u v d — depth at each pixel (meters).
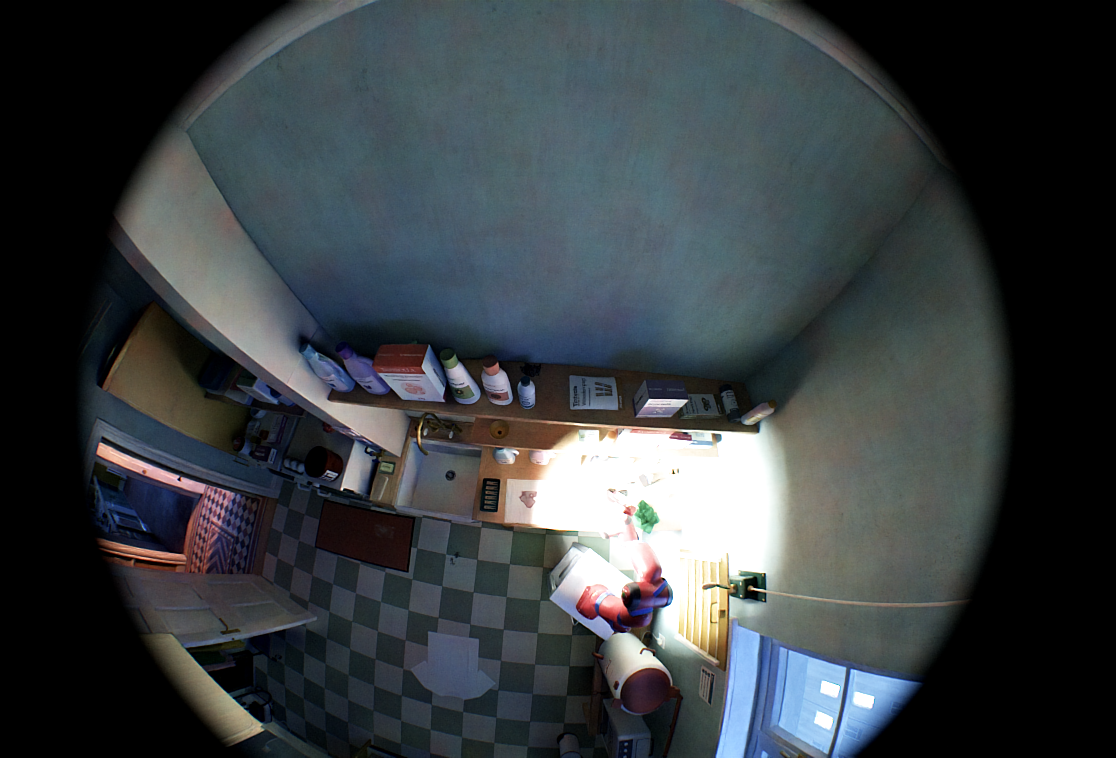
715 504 1.154
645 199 0.462
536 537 2.204
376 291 0.738
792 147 0.276
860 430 0.462
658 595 0.794
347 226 0.524
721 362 0.930
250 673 1.026
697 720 0.696
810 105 0.191
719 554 1.012
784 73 0.165
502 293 0.744
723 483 1.118
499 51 0.232
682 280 0.636
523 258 0.632
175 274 0.274
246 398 0.992
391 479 1.552
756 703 0.554
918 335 0.283
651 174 0.412
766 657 0.639
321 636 1.565
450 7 0.153
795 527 0.644
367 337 0.958
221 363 1.011
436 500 1.739
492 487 1.545
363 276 0.680
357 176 0.412
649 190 0.443
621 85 0.273
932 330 0.242
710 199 0.430
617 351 0.946
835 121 0.189
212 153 0.222
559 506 1.513
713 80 0.227
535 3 0.159
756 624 0.668
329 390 0.974
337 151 0.351
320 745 0.886
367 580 1.914
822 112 0.189
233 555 1.753
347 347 0.749
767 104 0.228
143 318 0.516
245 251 0.477
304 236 0.526
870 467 0.415
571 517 1.478
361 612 1.758
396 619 1.772
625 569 2.064
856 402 0.483
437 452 1.906
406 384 0.850
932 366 0.250
